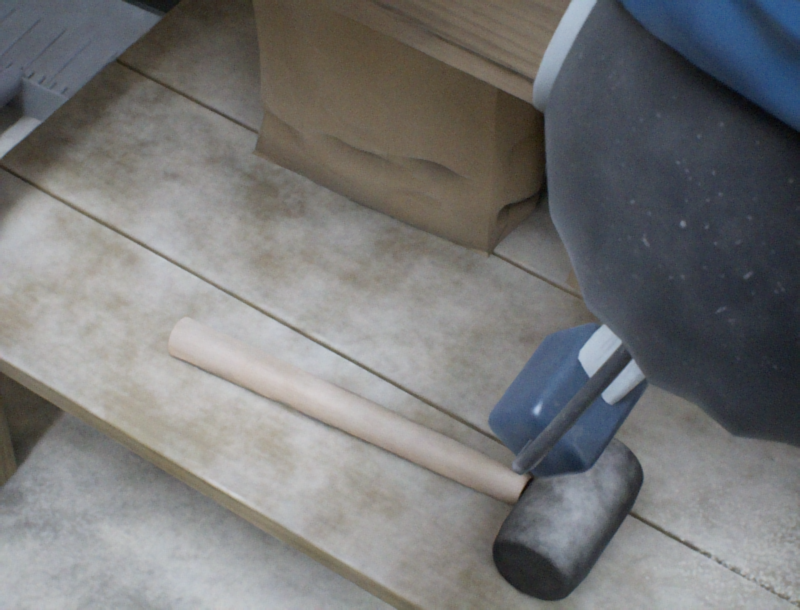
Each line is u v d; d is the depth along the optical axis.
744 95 0.217
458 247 1.413
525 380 0.383
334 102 1.367
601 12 0.254
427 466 1.261
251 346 1.320
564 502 1.203
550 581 1.199
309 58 1.358
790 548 1.256
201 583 1.512
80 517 1.547
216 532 1.542
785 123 0.230
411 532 1.259
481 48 0.857
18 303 1.371
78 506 1.554
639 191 0.243
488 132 1.328
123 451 1.589
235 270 1.395
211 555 1.528
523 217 1.419
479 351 1.353
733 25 0.198
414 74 1.308
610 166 0.247
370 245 1.413
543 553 1.185
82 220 1.422
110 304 1.373
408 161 1.382
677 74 0.239
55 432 1.599
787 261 0.235
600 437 0.377
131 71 1.522
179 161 1.461
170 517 1.550
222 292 1.382
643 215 0.243
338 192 1.432
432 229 1.411
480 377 1.339
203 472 1.284
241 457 1.293
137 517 1.549
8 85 1.780
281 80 1.384
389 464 1.292
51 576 1.512
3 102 1.778
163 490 1.566
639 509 1.273
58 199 1.440
